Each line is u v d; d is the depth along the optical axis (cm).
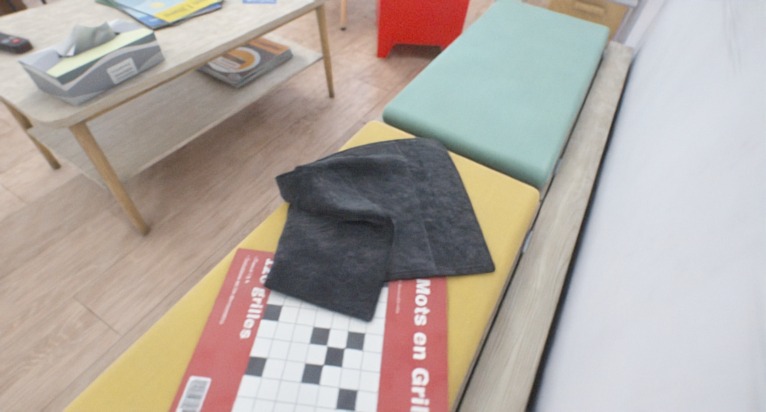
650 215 40.4
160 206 111.0
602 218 57.4
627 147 64.3
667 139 47.1
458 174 61.1
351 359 40.9
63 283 93.4
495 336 48.6
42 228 103.3
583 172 70.6
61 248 99.7
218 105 117.0
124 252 100.3
